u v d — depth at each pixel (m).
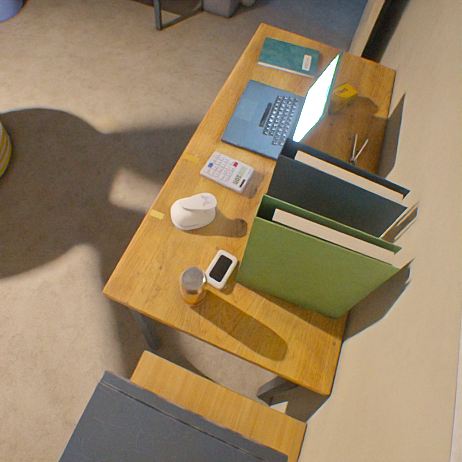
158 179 1.967
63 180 1.908
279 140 1.144
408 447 0.440
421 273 0.594
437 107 0.799
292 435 0.872
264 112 1.199
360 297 0.751
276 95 1.248
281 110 1.211
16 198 1.828
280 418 0.889
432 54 0.983
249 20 2.794
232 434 0.547
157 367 0.922
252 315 0.879
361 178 0.720
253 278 0.861
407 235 0.715
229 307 0.884
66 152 2.001
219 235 0.979
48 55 2.391
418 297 0.573
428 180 0.707
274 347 0.846
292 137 1.127
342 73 1.374
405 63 1.300
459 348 0.419
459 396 0.385
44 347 1.492
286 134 1.161
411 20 1.466
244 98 1.225
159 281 0.900
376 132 1.231
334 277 0.720
